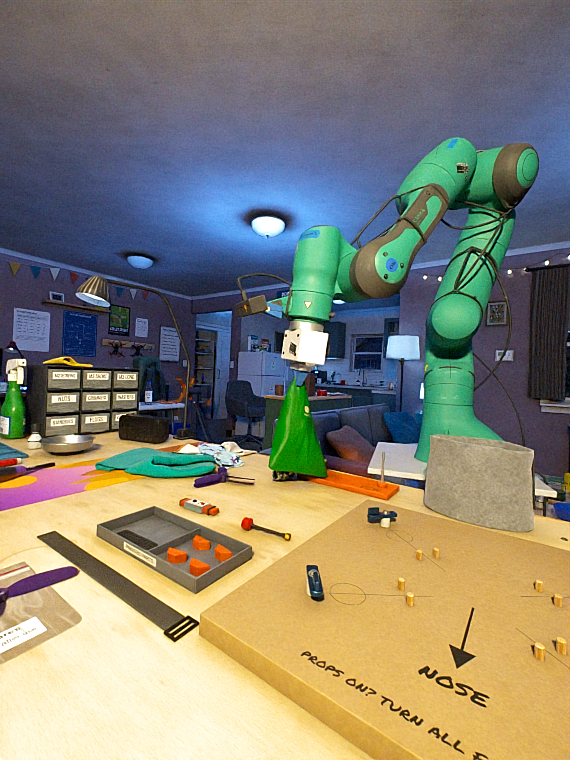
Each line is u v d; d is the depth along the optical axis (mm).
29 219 3310
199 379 8108
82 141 2127
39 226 3468
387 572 350
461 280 751
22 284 4376
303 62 1527
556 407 3324
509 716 204
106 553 398
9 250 4223
